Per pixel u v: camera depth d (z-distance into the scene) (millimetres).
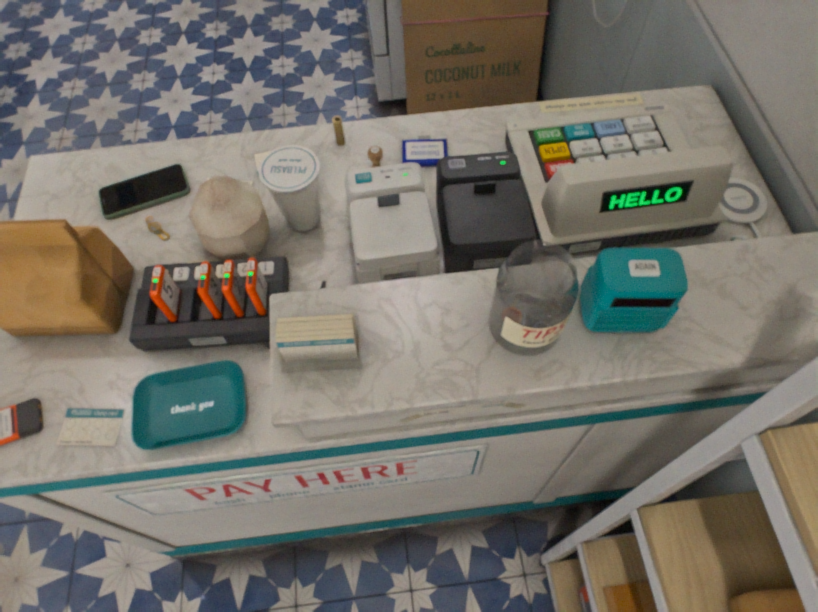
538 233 948
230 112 2429
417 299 733
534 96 2237
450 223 868
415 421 822
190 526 1242
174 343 875
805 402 480
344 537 1558
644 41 1432
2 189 2255
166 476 873
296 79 2518
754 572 804
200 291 812
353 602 1533
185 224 1019
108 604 1542
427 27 2000
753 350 689
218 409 849
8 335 920
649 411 883
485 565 1569
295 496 1098
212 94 2486
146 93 2498
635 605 1103
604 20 1645
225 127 2388
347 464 954
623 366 683
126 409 856
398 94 2351
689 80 1256
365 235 861
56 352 904
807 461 522
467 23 2005
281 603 1535
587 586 1156
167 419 843
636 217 920
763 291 728
